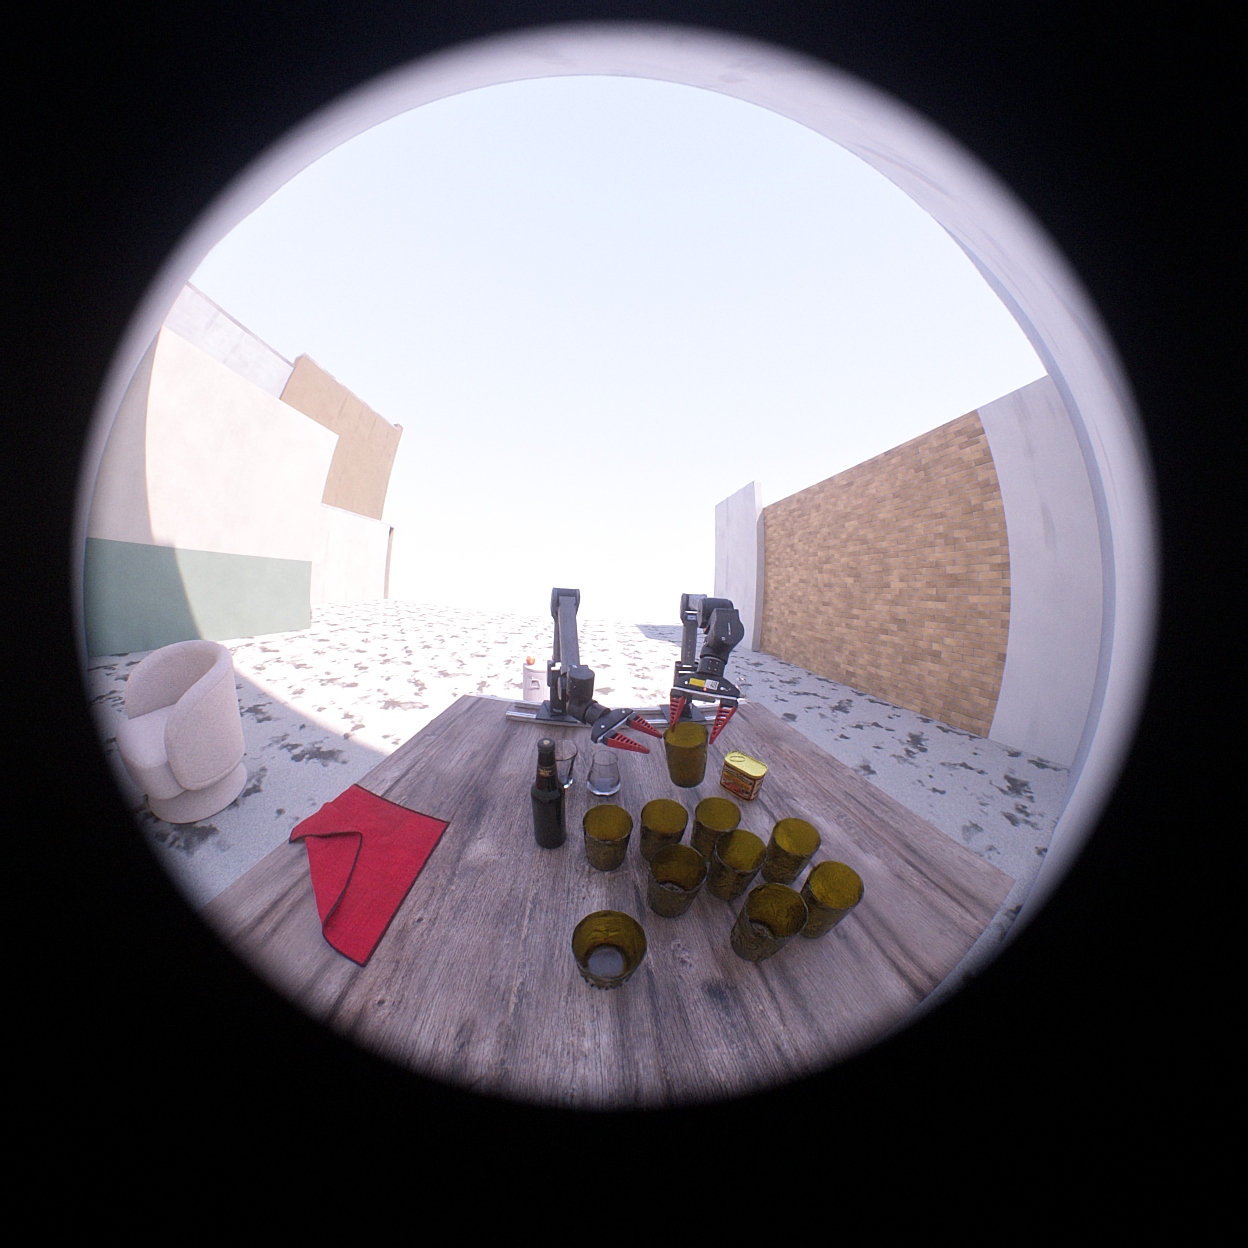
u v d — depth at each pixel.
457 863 0.216
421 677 2.333
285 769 0.540
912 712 1.454
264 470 1.690
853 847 0.203
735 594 5.510
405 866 0.174
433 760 0.448
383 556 7.219
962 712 0.949
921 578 1.644
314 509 2.760
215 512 1.033
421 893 0.143
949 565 1.331
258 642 1.566
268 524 1.902
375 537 6.755
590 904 0.192
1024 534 0.598
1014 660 0.602
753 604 4.745
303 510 2.533
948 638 1.269
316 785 0.587
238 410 1.026
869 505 2.341
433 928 0.100
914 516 1.725
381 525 6.995
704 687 0.433
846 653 2.568
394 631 3.840
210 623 0.969
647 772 0.528
